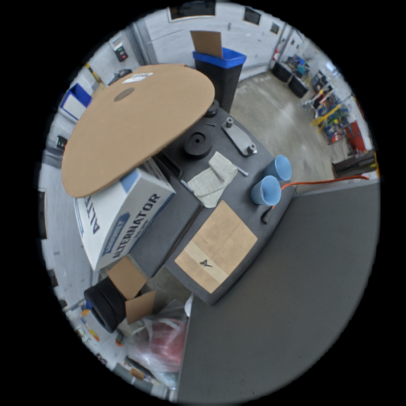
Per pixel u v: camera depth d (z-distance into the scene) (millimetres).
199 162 391
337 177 1413
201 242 376
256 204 388
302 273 163
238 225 380
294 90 1409
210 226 379
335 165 1334
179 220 234
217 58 415
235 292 343
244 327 183
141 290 1298
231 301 318
